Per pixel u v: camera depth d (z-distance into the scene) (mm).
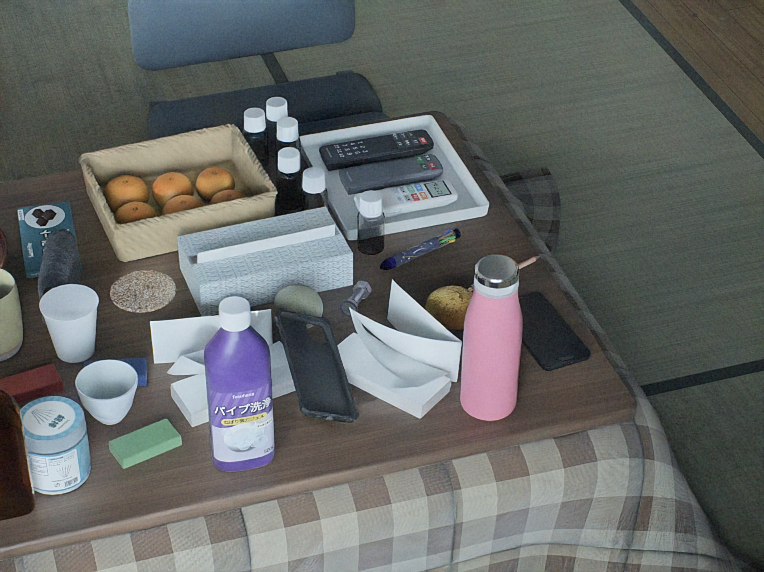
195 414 2053
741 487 2570
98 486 1976
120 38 3653
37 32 3671
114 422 2055
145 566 1937
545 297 2271
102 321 2222
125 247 2304
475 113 3422
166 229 2312
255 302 2247
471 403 2061
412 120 2594
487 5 3788
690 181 3233
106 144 3317
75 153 3291
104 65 3561
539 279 2303
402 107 3438
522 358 2169
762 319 2897
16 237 2370
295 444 2036
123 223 2320
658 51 3630
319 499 1999
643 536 2114
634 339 2851
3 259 2291
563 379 2137
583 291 2955
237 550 1966
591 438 2090
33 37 3653
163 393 2109
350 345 2155
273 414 2079
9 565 1910
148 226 2296
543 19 3738
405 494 2018
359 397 2106
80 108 3423
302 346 2108
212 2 3224
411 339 2100
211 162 2506
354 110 3254
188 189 2400
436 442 2041
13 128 3361
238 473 1996
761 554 2460
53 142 3321
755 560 2451
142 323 2219
